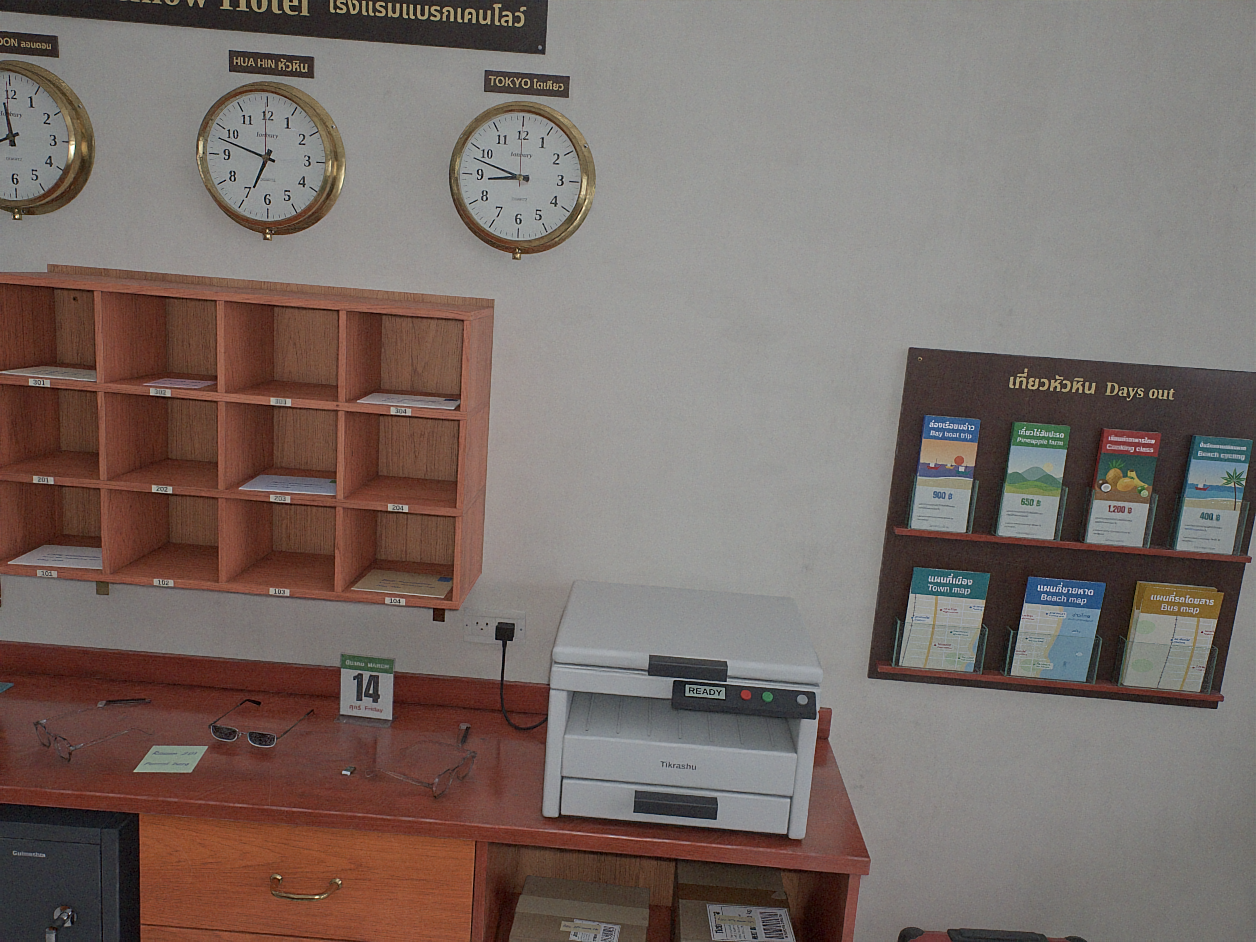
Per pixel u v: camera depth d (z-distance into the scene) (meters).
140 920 1.660
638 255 1.807
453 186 1.754
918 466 1.836
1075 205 1.763
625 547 1.912
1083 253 1.778
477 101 1.767
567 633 1.593
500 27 1.728
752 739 1.594
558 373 1.853
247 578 1.755
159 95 1.785
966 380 1.814
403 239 1.817
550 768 1.573
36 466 1.758
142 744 1.743
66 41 1.774
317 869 1.608
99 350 1.652
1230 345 1.800
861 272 1.798
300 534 1.921
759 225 1.789
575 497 1.897
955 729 1.958
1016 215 1.770
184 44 1.767
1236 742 1.941
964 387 1.817
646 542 1.909
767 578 1.914
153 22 1.749
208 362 1.863
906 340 1.818
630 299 1.822
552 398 1.863
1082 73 1.722
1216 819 1.972
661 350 1.838
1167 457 1.828
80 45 1.775
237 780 1.648
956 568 1.882
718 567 1.913
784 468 1.872
